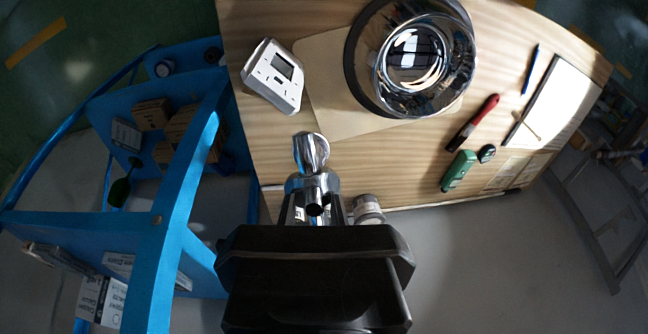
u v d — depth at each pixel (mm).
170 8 788
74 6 561
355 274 99
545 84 350
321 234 120
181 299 518
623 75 1058
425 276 584
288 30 283
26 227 191
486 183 665
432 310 513
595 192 765
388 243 114
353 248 111
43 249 233
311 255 107
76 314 281
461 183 639
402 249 113
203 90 564
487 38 296
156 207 232
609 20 677
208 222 703
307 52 308
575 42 267
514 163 597
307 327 68
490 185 679
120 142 608
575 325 365
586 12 721
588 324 345
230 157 772
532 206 734
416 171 563
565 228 639
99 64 869
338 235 120
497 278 551
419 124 443
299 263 104
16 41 463
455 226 695
